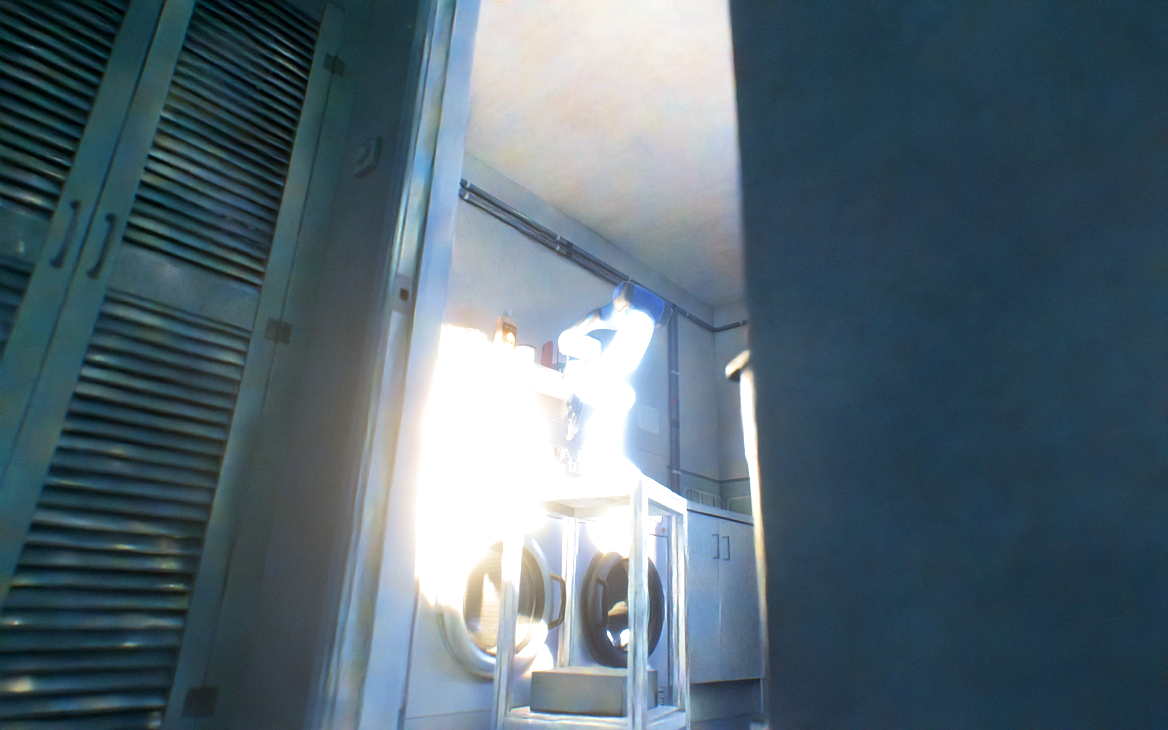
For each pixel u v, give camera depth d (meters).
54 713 1.193
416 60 1.698
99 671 1.262
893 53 0.697
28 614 1.203
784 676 0.621
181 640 1.355
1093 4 0.554
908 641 0.544
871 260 0.658
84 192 1.394
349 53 1.973
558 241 3.745
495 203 3.420
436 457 2.136
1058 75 0.561
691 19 2.611
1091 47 0.546
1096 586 0.458
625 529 2.751
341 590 1.240
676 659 2.120
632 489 1.942
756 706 3.288
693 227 3.984
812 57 0.785
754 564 3.466
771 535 0.670
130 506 1.342
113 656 1.277
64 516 1.265
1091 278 0.506
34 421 1.254
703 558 3.132
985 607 0.507
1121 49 0.529
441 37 1.743
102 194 1.417
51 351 1.296
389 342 1.426
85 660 1.243
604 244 4.113
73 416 1.313
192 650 1.362
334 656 1.203
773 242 0.763
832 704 0.580
